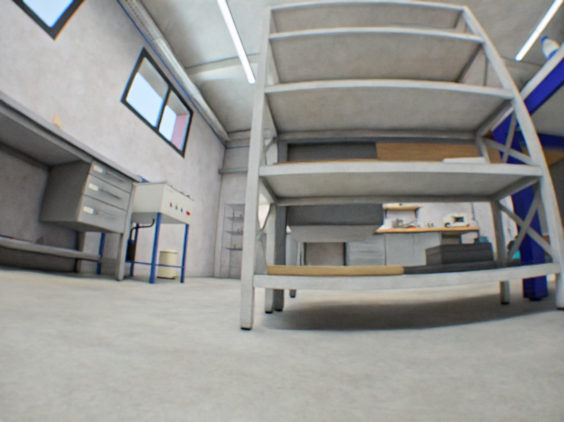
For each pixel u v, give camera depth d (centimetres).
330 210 109.0
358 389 27.7
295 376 33.2
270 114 95.9
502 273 51.6
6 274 82.2
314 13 101.9
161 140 320.7
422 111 87.9
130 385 24.2
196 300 117.1
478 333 44.4
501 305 72.3
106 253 222.2
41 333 32.0
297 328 67.6
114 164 159.8
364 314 89.2
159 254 290.2
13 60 107.8
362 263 374.1
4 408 11.2
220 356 40.7
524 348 28.6
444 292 152.3
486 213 405.2
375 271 63.1
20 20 102.4
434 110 85.8
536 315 46.6
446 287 196.3
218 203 527.3
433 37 80.9
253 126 79.1
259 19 279.4
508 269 51.3
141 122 275.5
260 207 492.8
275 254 101.2
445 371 28.8
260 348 47.4
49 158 139.4
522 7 170.2
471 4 199.0
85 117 190.0
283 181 86.7
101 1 176.0
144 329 51.8
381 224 102.8
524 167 56.8
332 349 46.8
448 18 88.5
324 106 93.1
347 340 53.4
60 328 37.8
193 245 413.9
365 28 83.6
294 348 48.0
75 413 15.3
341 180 83.2
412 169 65.1
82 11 157.6
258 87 83.6
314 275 66.2
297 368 36.6
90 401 18.2
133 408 19.4
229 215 516.4
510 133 71.1
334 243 458.2
